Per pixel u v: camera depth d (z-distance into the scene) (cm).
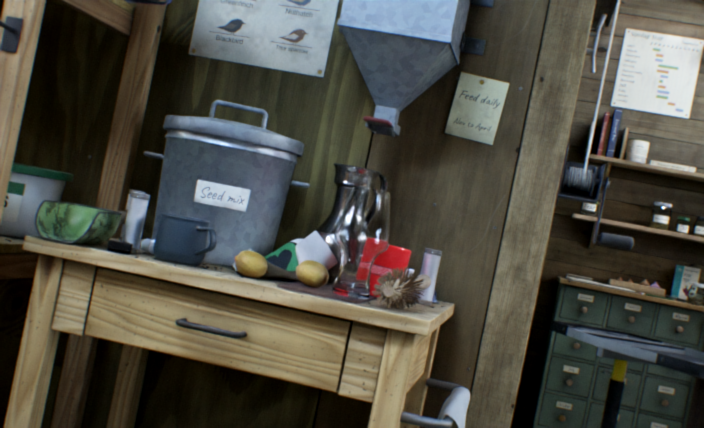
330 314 147.0
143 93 197.1
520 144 195.1
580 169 195.9
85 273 156.7
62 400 196.9
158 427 204.2
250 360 151.2
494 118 194.4
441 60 182.2
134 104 196.7
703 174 456.3
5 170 152.1
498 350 192.6
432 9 175.9
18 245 171.7
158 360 204.8
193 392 203.2
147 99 199.6
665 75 479.0
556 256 485.2
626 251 479.4
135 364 199.1
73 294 156.9
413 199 196.8
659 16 481.0
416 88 184.2
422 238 196.2
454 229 195.1
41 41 212.2
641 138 480.4
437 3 175.8
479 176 194.7
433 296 184.0
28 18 150.8
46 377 159.3
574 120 486.3
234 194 171.9
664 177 477.7
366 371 148.2
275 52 202.8
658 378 470.4
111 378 206.4
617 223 462.2
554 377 443.9
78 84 210.3
